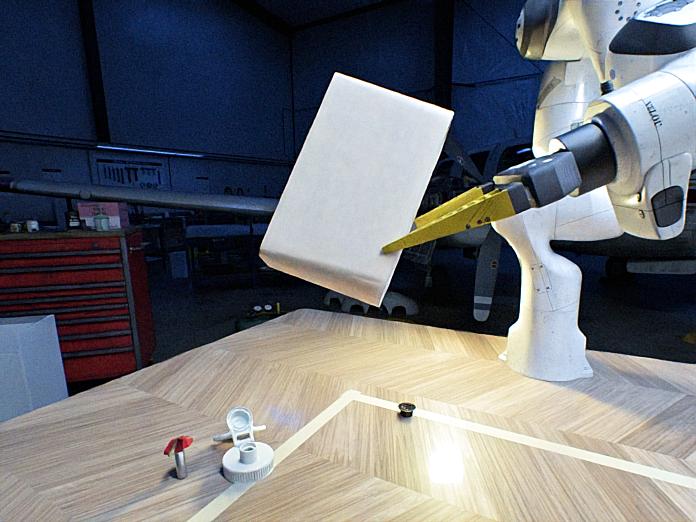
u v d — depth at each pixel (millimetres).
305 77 12761
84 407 737
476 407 720
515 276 6481
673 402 723
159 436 643
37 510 490
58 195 3225
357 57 11756
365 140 376
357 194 369
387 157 370
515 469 553
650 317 4197
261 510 486
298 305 4925
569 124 741
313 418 693
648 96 311
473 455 585
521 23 695
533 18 670
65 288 2388
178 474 539
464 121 10558
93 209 2642
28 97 7198
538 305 814
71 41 7692
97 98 7957
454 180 3881
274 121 12549
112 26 8279
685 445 598
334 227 367
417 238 342
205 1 10072
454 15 10215
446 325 4065
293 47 12791
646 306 4612
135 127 8876
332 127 383
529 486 519
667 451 585
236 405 740
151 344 2970
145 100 9000
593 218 739
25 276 2340
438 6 9439
